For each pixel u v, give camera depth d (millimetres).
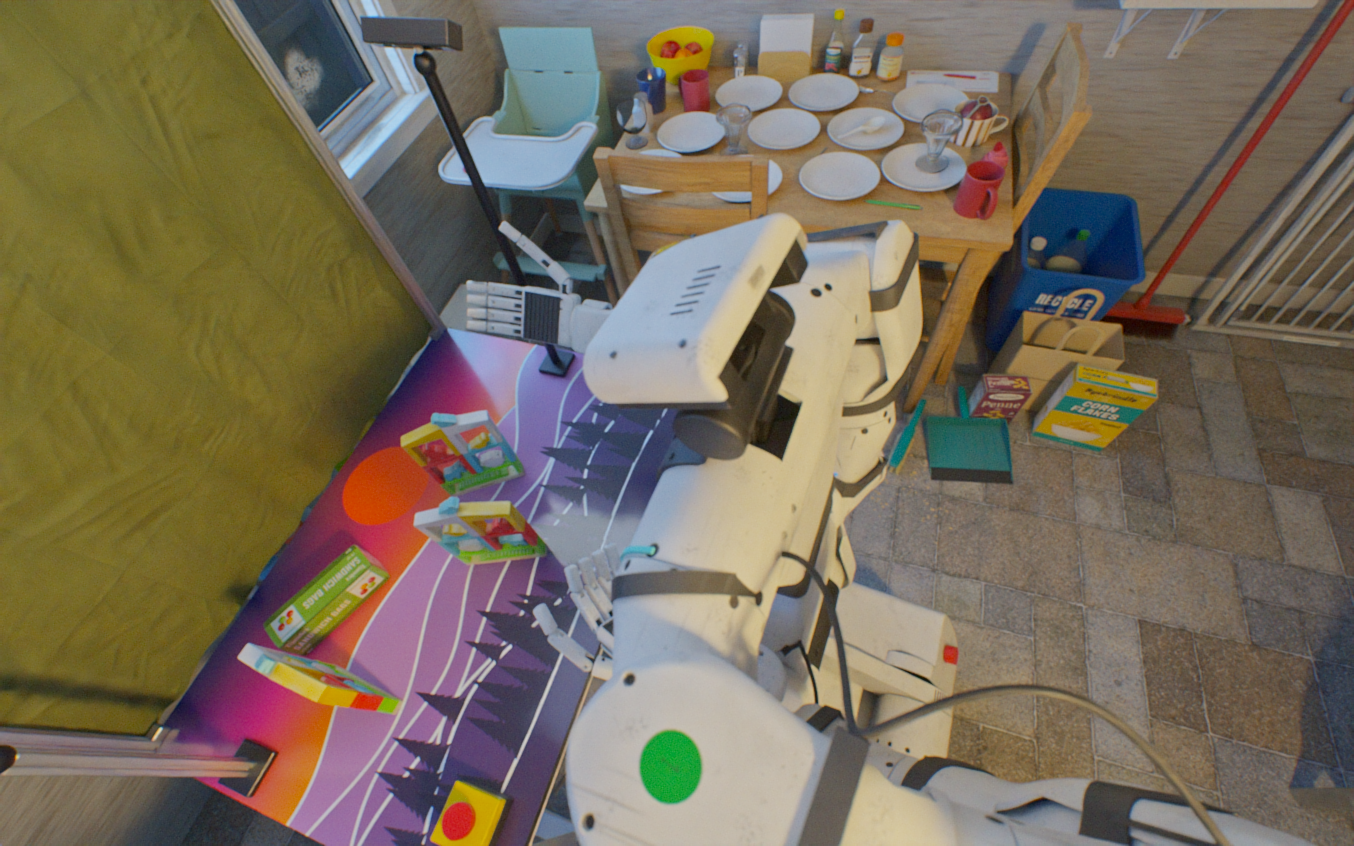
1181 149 1664
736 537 337
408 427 1122
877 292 472
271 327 902
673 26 1789
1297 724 1333
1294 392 1786
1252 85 1495
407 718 827
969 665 1482
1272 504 1610
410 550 975
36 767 561
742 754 251
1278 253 1716
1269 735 1329
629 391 310
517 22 1922
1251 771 1297
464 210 2071
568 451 1045
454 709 826
